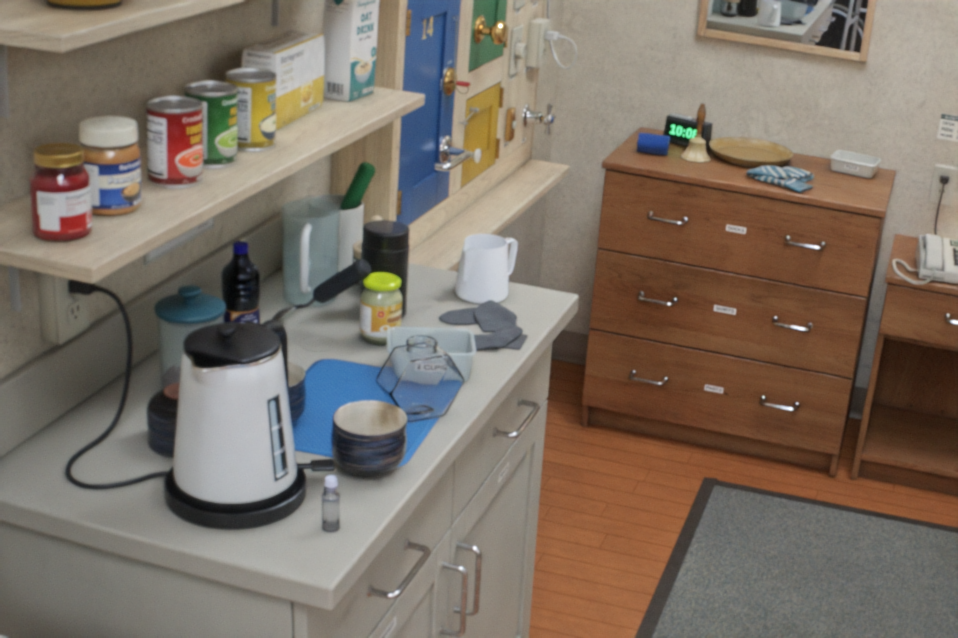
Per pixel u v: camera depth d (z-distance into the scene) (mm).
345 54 2232
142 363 1987
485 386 2073
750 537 3476
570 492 3582
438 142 2791
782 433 3813
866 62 3849
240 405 1572
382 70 2493
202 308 1875
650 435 3950
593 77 4018
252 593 1566
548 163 3465
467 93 2902
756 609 3172
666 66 3964
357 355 2116
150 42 1879
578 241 4216
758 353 3739
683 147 3854
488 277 2359
